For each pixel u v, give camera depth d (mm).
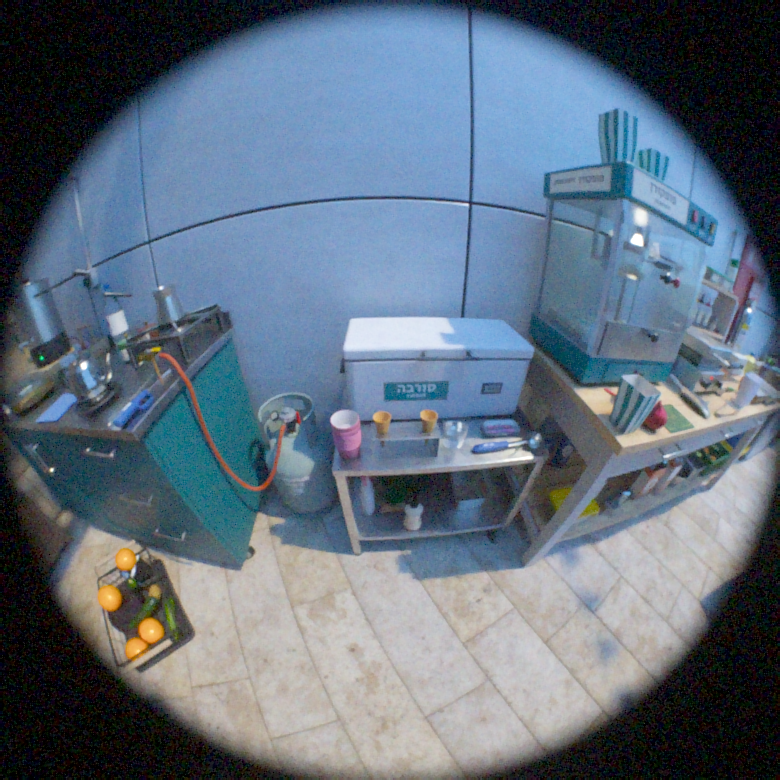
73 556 710
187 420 683
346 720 487
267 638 721
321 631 780
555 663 596
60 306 790
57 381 652
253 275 922
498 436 849
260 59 427
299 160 699
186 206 719
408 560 1061
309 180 747
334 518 1238
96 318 835
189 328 695
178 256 826
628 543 960
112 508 715
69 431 435
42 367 638
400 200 813
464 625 800
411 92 570
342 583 964
